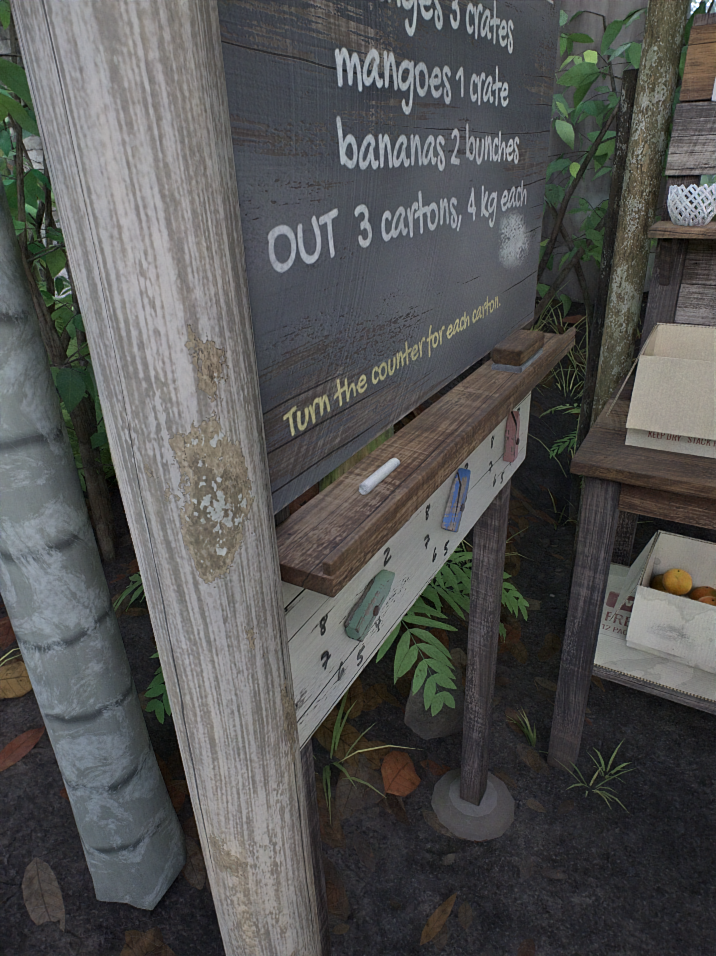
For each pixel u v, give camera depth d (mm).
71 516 819
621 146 1886
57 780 1199
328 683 573
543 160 848
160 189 253
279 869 451
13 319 700
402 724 1546
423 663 1106
